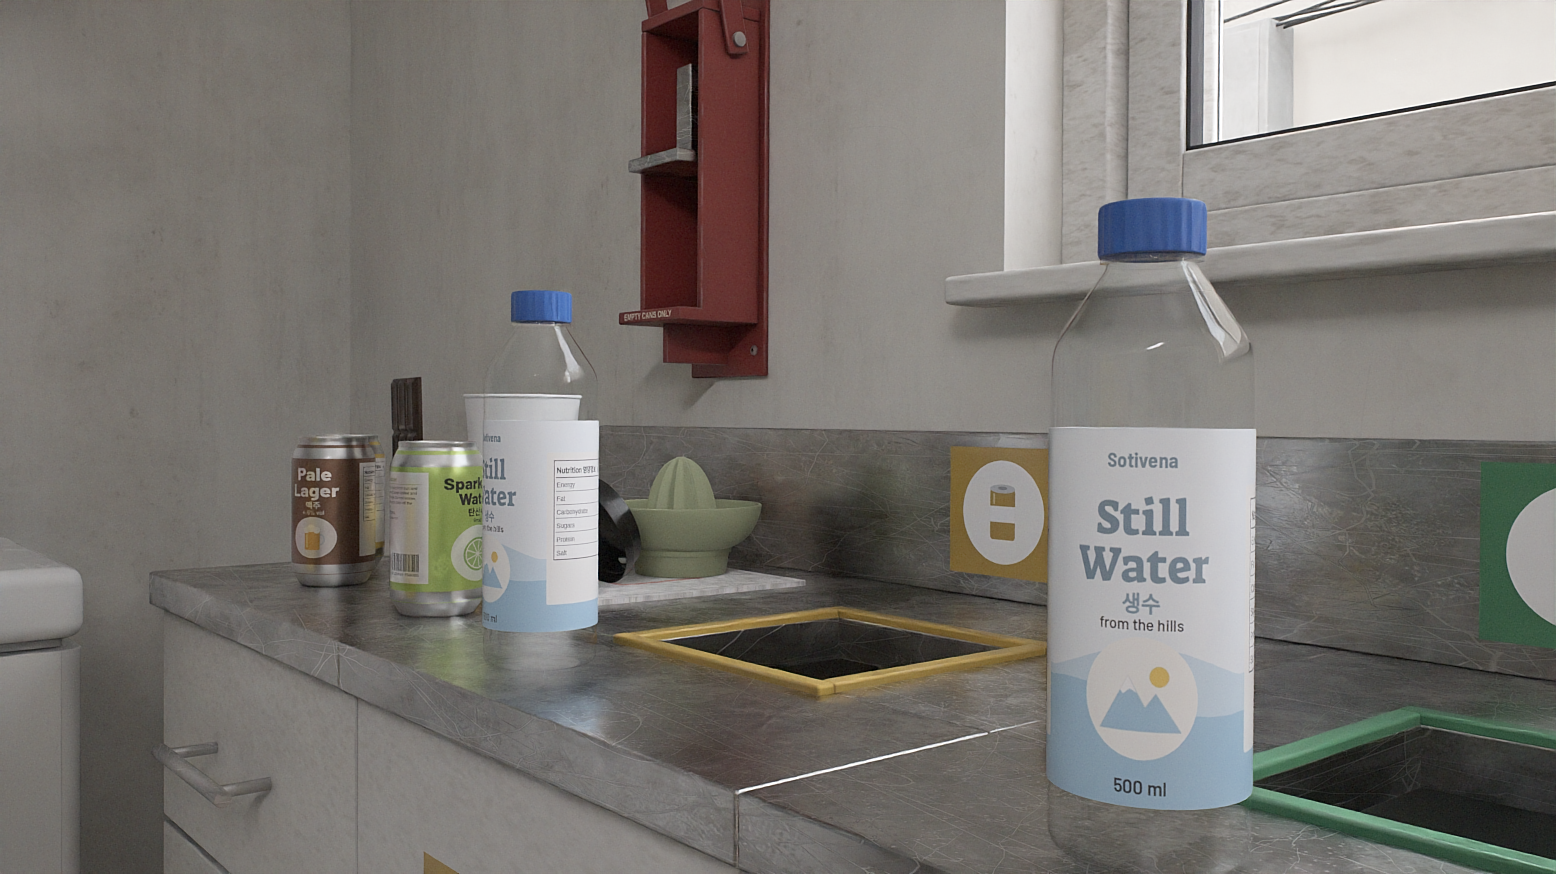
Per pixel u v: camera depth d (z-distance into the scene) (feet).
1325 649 2.559
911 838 1.398
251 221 6.361
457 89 5.709
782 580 3.481
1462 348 2.420
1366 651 2.511
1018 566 3.180
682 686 2.176
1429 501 2.417
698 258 3.887
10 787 3.705
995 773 1.655
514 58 5.300
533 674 2.269
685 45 4.211
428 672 2.282
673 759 1.713
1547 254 2.179
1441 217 2.670
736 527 3.482
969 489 3.304
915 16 3.524
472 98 5.596
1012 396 3.263
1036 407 3.204
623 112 4.662
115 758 5.993
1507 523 2.310
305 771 2.830
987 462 3.257
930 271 3.483
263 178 6.395
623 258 4.665
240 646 3.181
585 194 4.868
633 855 1.813
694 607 3.073
